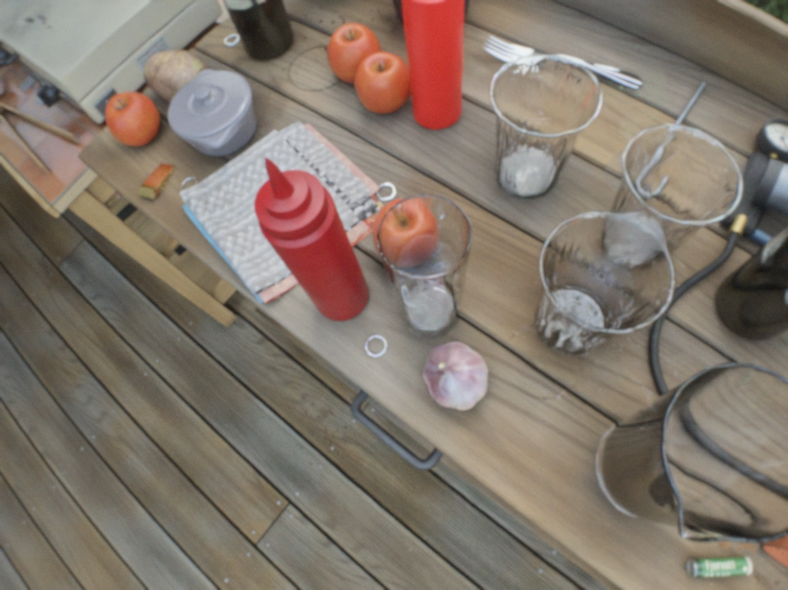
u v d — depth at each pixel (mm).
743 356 395
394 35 582
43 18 754
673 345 407
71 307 1521
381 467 1227
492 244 463
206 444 1303
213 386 1360
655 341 403
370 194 496
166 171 543
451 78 456
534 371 415
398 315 449
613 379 404
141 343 1438
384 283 462
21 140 789
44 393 1421
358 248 490
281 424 1297
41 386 1431
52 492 1304
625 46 534
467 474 896
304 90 566
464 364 382
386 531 1170
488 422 404
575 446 389
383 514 1185
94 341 1463
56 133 808
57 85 734
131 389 1389
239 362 1378
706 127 482
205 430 1318
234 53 608
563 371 412
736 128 477
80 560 1225
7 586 1216
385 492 1204
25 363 1470
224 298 1338
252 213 494
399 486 1205
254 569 1172
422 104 490
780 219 435
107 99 757
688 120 488
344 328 451
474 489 1181
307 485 1232
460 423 407
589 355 414
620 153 482
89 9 736
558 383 417
